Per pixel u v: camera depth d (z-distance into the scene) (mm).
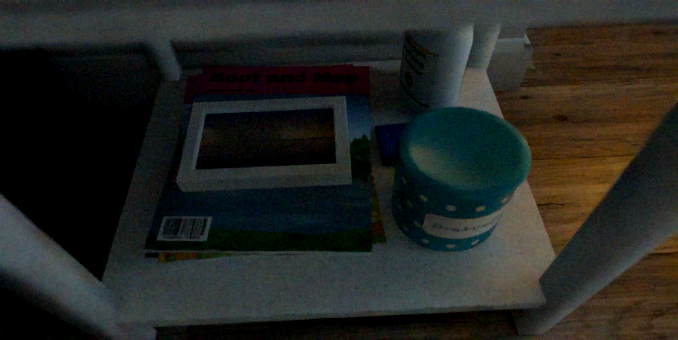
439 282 417
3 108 473
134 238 452
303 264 431
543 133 660
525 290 411
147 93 689
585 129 663
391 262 430
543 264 426
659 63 752
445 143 383
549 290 395
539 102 700
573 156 632
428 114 403
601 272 335
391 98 570
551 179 609
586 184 602
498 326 488
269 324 495
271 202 458
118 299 407
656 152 246
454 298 407
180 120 540
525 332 473
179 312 404
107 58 640
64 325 498
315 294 412
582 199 588
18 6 139
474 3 142
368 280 419
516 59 665
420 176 361
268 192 466
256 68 589
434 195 358
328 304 406
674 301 502
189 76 589
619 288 512
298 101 517
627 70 742
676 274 521
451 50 460
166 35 146
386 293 411
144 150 524
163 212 453
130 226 461
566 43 789
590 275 339
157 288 419
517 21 148
